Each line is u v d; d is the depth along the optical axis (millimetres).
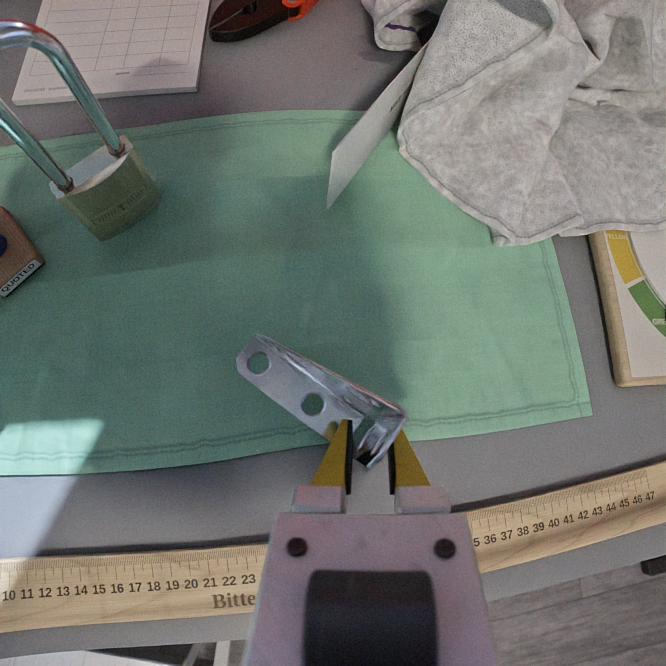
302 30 292
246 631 190
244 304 233
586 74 268
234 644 851
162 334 225
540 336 241
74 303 225
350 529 119
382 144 267
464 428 224
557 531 209
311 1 292
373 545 113
